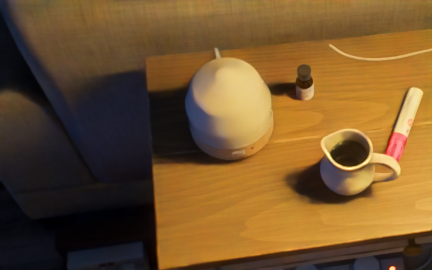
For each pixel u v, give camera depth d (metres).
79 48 1.335
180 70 1.320
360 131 1.180
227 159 1.238
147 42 1.349
